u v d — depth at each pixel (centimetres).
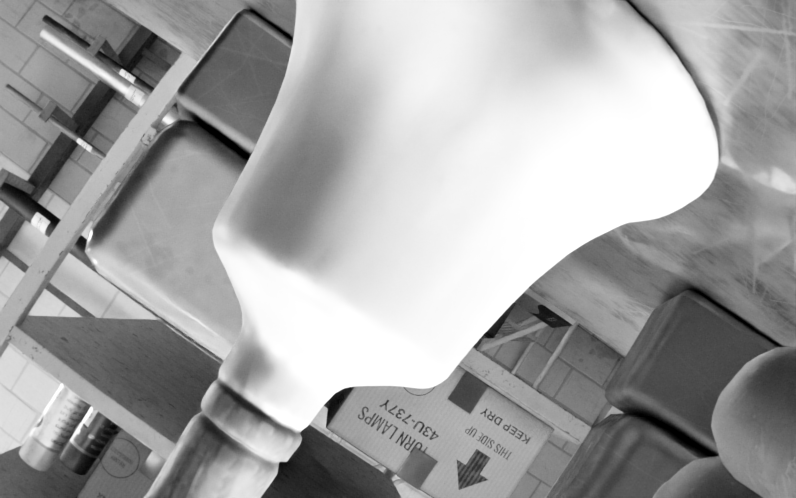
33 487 171.8
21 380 409.1
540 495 427.5
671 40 9.9
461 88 10.5
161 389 160.9
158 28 28.2
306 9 12.3
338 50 11.3
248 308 12.2
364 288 10.9
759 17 8.3
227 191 19.2
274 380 12.0
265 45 19.6
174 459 12.1
